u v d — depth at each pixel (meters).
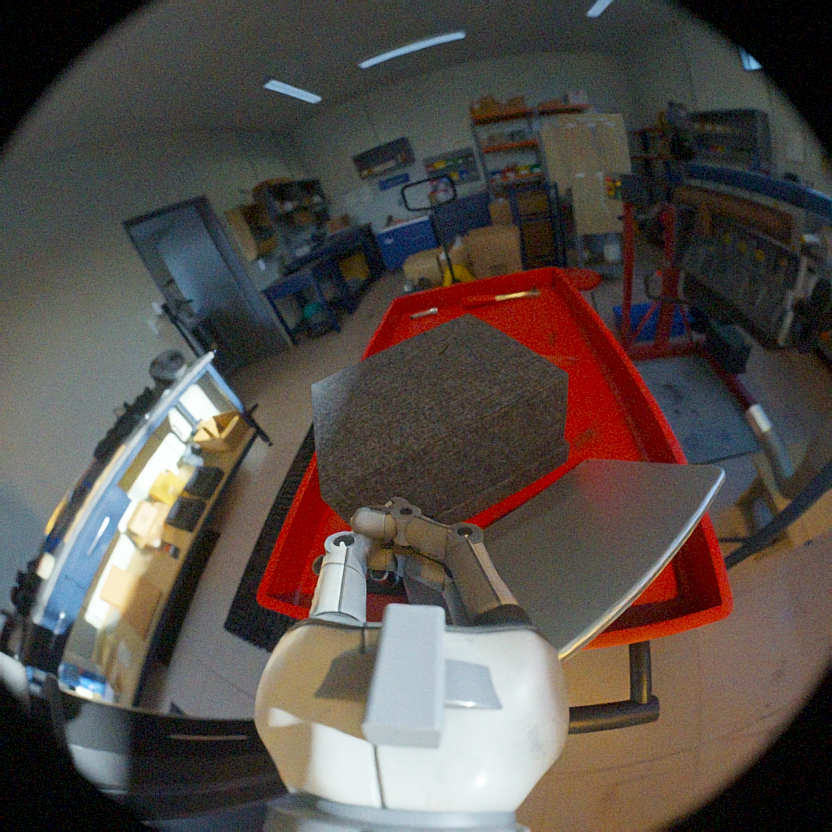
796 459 0.451
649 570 0.116
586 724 0.109
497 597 0.084
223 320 3.063
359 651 0.059
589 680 0.554
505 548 0.223
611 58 1.510
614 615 0.107
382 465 0.226
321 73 1.745
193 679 0.792
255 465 1.853
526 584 0.167
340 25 0.997
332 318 3.006
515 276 0.654
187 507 1.400
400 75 2.319
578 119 1.232
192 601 1.143
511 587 0.172
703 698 0.318
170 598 0.999
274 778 0.277
